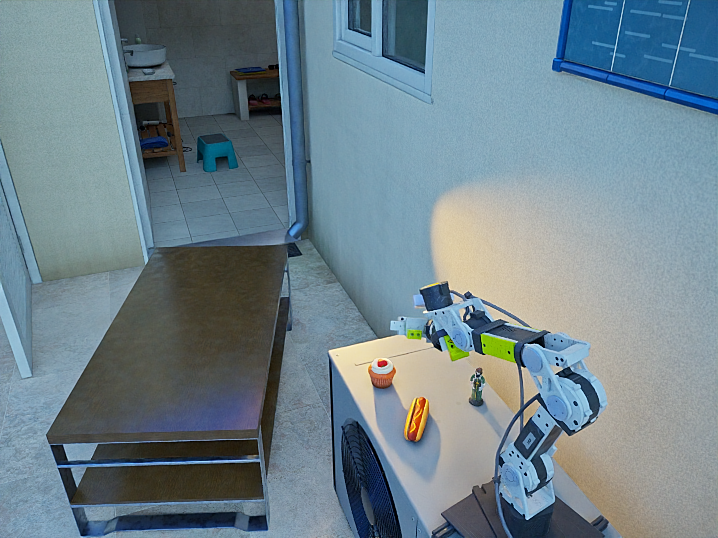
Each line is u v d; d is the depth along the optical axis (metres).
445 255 2.069
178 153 4.906
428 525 1.244
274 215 4.200
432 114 1.978
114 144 3.201
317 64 3.051
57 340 2.896
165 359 2.032
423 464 1.388
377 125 2.441
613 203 1.278
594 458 1.491
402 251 2.426
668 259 1.166
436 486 1.332
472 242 1.877
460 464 1.388
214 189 4.642
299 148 3.409
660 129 1.130
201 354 2.056
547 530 1.177
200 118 6.493
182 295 2.398
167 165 5.141
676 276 1.155
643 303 1.248
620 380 1.354
